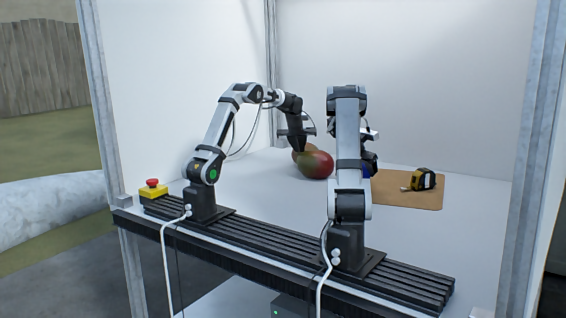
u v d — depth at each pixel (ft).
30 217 9.615
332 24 5.612
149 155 4.819
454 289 2.801
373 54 5.377
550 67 1.848
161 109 4.859
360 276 2.794
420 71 5.078
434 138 5.182
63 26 26.433
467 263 3.132
